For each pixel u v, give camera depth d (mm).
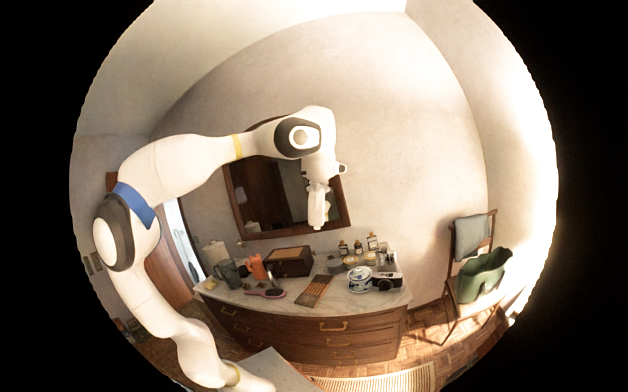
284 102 913
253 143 355
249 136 344
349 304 437
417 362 305
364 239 880
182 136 181
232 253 1124
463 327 341
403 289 414
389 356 402
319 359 491
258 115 960
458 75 572
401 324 382
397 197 818
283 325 498
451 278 616
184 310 1116
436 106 700
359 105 817
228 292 609
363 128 827
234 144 314
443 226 755
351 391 242
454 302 445
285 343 522
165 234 1474
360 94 808
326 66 830
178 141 170
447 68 618
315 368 531
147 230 147
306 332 477
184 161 175
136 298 73
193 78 1026
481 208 661
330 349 462
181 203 1240
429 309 756
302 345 498
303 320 465
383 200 838
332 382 365
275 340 536
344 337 436
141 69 429
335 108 850
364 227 874
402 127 774
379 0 516
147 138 1417
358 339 423
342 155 868
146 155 134
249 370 229
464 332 286
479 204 666
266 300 541
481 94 443
